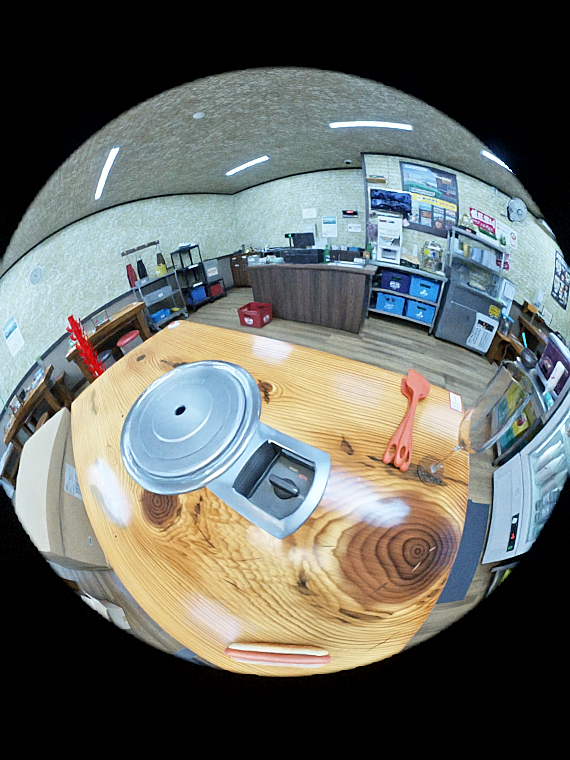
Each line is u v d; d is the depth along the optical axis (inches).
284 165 67.93
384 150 32.49
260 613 3.11
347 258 103.77
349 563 5.22
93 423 12.89
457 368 52.50
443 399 12.13
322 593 4.03
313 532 6.96
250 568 5.44
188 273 120.81
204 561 5.50
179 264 110.62
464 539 12.35
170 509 7.78
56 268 30.82
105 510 6.28
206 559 5.62
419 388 12.32
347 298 68.08
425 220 52.50
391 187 50.30
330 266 62.50
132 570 3.44
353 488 8.59
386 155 35.85
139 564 4.07
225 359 19.63
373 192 54.07
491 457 23.41
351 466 9.68
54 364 47.00
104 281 66.21
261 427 12.45
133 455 10.38
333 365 17.18
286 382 15.97
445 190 32.13
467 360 55.29
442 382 48.49
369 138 26.00
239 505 8.29
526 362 15.97
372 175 47.37
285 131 29.41
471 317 50.31
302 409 13.55
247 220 130.48
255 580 4.87
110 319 57.83
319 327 83.33
